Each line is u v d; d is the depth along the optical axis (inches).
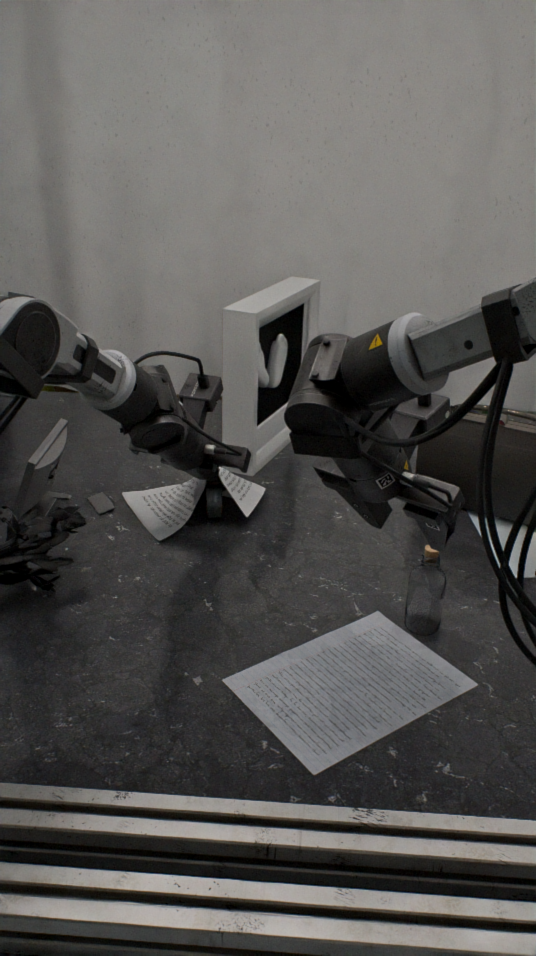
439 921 20.82
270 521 42.53
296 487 46.26
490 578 38.18
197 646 32.85
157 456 49.51
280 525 42.17
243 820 23.44
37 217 54.87
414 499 27.29
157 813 23.53
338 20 47.99
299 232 53.32
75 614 34.56
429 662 32.36
